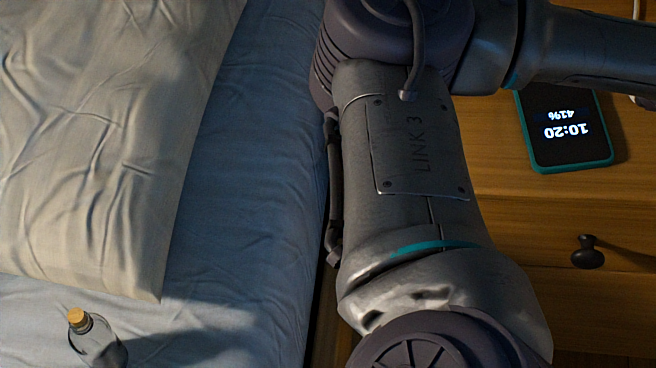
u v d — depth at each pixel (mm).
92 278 871
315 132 1038
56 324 930
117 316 917
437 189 463
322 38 558
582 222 931
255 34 1072
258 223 936
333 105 568
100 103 926
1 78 958
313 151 1030
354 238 458
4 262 914
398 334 406
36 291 958
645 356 1140
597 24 550
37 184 894
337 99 541
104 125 915
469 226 448
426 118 496
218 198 961
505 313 398
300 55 1045
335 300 1039
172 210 902
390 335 409
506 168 926
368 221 456
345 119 521
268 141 986
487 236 448
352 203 478
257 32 1073
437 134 489
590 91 937
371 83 515
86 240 866
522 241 985
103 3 1000
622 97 934
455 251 417
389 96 505
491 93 568
